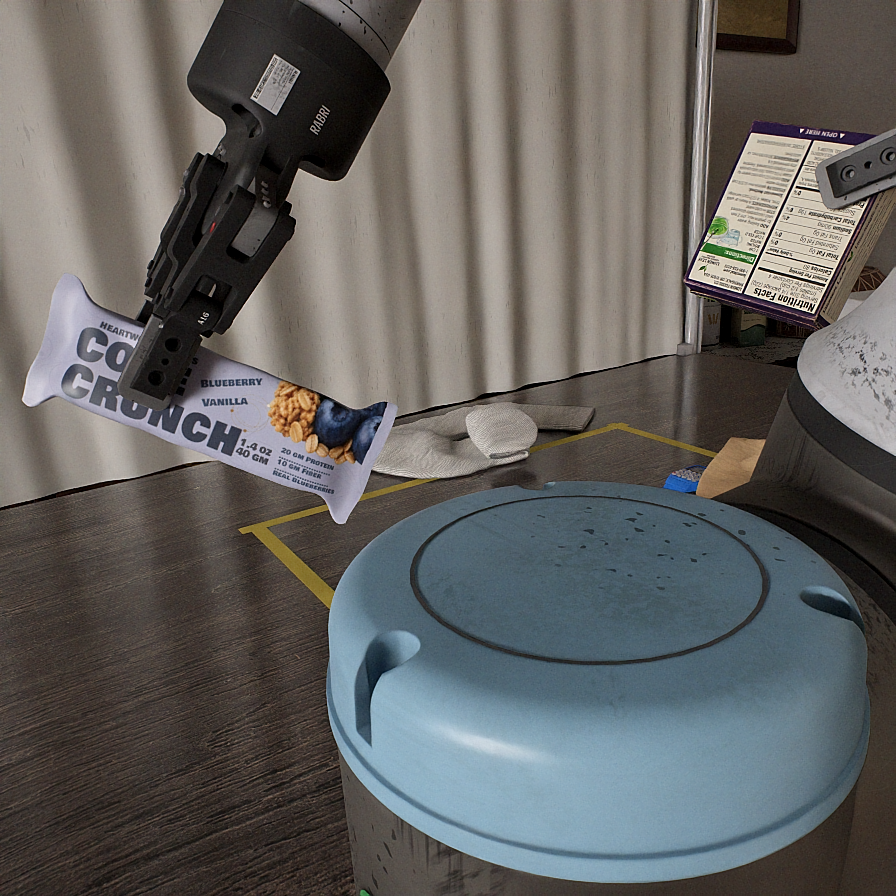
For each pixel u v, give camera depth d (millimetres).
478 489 713
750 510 168
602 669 100
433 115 899
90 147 708
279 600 532
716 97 1851
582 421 876
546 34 956
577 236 1073
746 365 1131
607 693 95
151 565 596
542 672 100
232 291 299
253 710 417
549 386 1075
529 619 112
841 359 173
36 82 669
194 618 515
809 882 103
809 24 1971
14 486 740
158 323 313
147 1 708
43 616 529
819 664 100
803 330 1863
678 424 871
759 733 91
